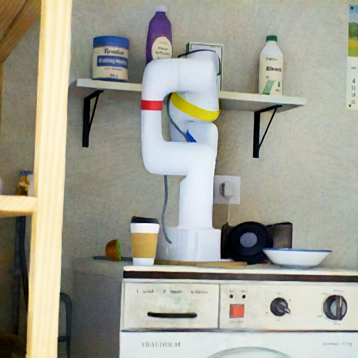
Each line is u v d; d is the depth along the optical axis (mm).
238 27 2779
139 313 1987
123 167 2649
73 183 2602
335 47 2875
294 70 2829
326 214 2838
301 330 2100
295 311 2099
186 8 2731
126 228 2643
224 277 2043
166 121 2695
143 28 2687
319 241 2827
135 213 2653
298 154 2819
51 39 1172
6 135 2551
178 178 2698
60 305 2575
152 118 2196
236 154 2757
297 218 2808
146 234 2032
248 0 2793
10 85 2561
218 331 2039
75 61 2621
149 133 2199
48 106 1167
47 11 1173
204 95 2294
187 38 2727
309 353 2111
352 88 2883
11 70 2564
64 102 1173
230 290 2054
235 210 2748
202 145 2216
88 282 2309
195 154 2199
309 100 2839
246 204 2759
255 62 2790
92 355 2226
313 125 2839
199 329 2028
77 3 2631
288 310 2063
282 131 2807
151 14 2697
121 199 2643
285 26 2827
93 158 2623
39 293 1152
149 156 2208
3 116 2551
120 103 2655
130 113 2663
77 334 2404
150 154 2206
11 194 2548
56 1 1176
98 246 2616
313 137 2838
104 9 2654
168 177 2689
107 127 2640
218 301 2055
